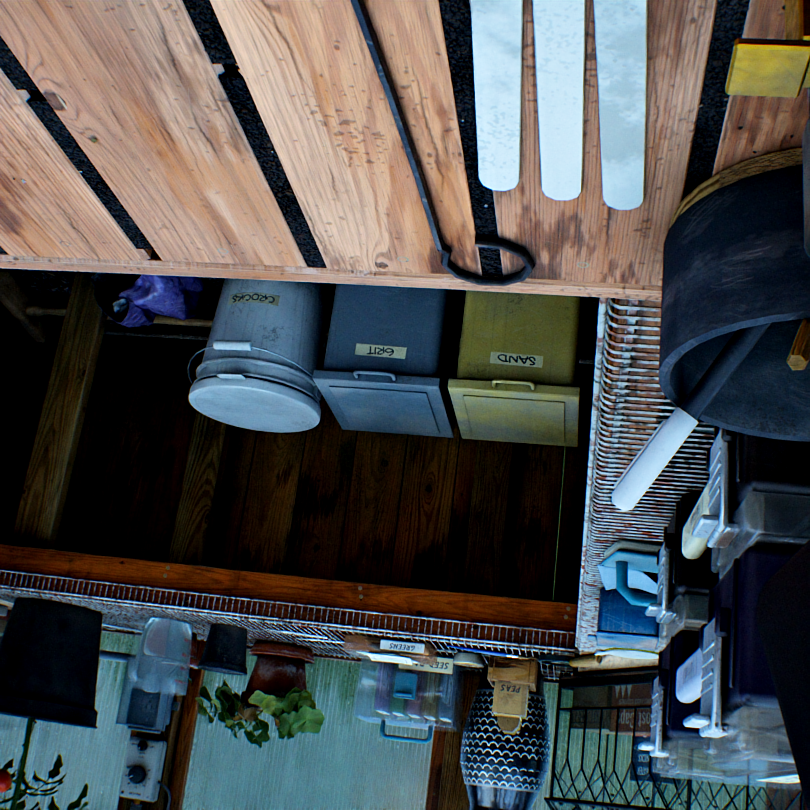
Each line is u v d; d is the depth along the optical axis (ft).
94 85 1.464
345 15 1.266
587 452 8.804
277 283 7.953
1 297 8.615
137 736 8.214
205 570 6.988
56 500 7.447
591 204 1.598
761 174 1.399
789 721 0.266
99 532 9.155
